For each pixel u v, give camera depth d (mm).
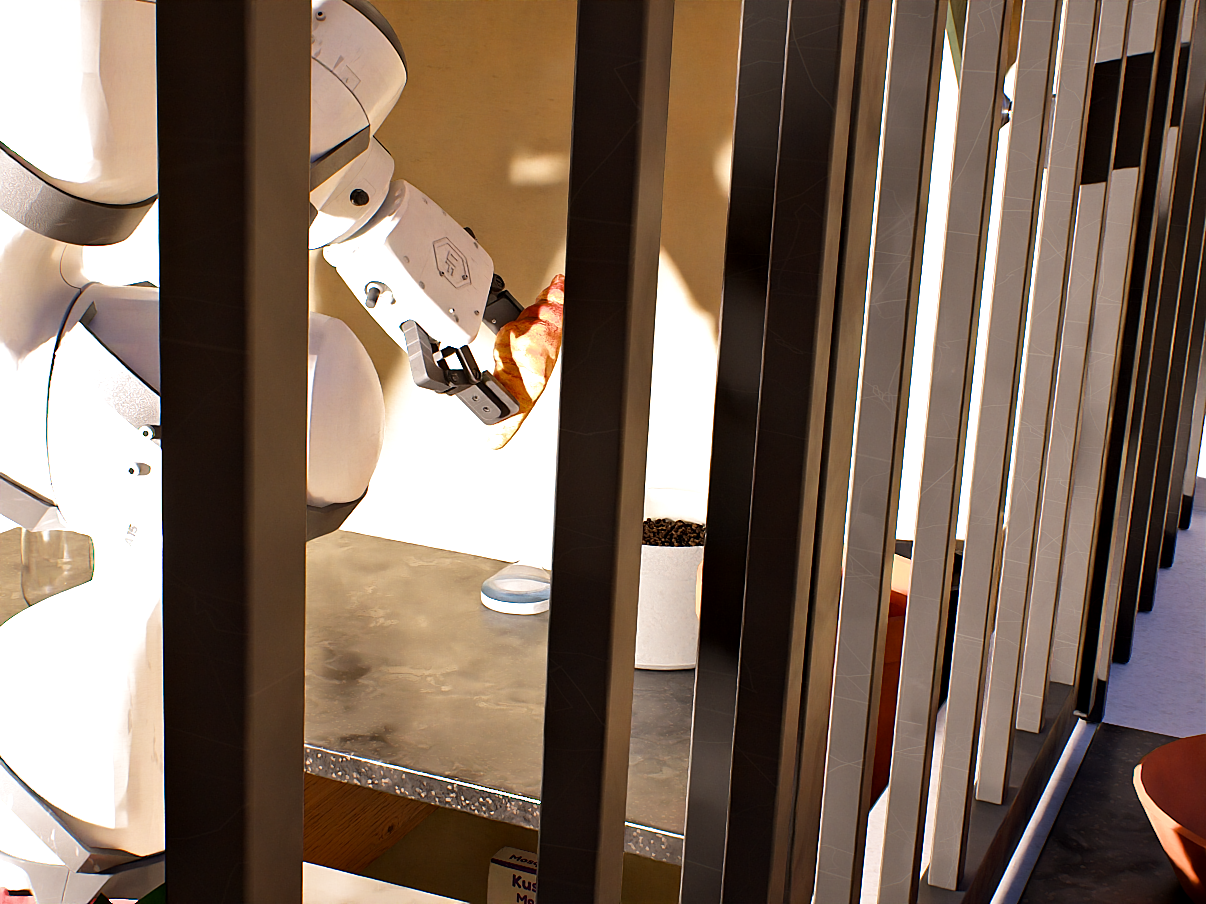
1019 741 874
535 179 1635
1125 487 1003
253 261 192
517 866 1677
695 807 446
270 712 209
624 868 1757
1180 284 1075
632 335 293
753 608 410
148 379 763
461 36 1632
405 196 1265
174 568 204
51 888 807
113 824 815
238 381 195
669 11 287
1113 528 949
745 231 409
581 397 297
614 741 313
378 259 1248
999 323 672
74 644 793
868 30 391
